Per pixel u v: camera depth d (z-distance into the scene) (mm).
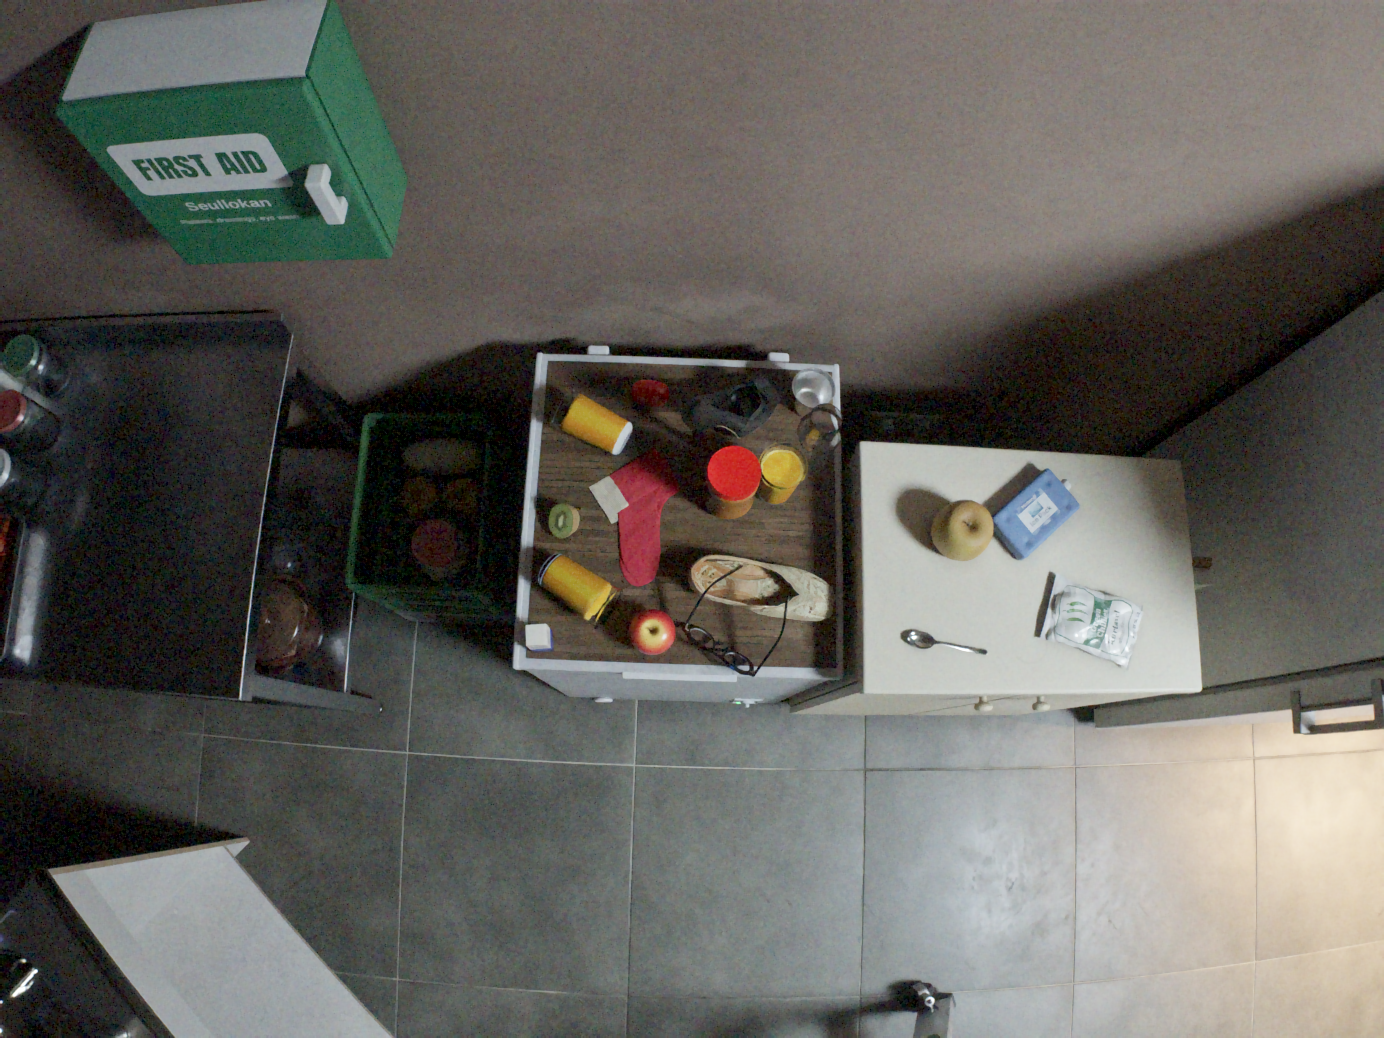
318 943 2101
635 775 2243
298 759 2218
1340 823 2246
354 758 2225
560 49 937
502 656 2306
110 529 1473
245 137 872
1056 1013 2110
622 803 2224
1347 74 841
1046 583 1434
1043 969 2140
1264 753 2294
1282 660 1480
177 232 1048
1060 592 1416
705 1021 2092
